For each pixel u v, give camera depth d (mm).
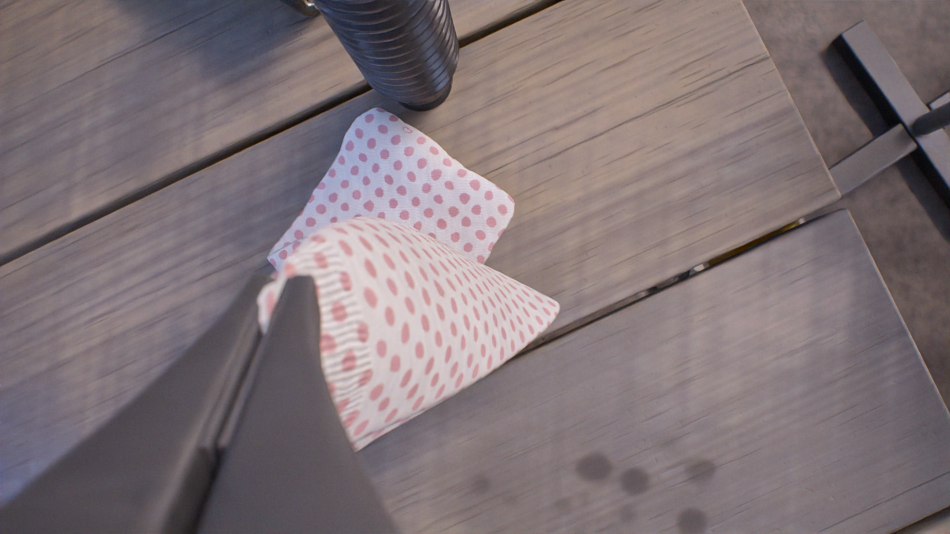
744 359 344
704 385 344
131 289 362
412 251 200
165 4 372
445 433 349
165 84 369
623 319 348
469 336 217
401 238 201
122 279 362
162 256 362
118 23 372
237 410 90
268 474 80
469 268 258
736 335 345
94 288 363
